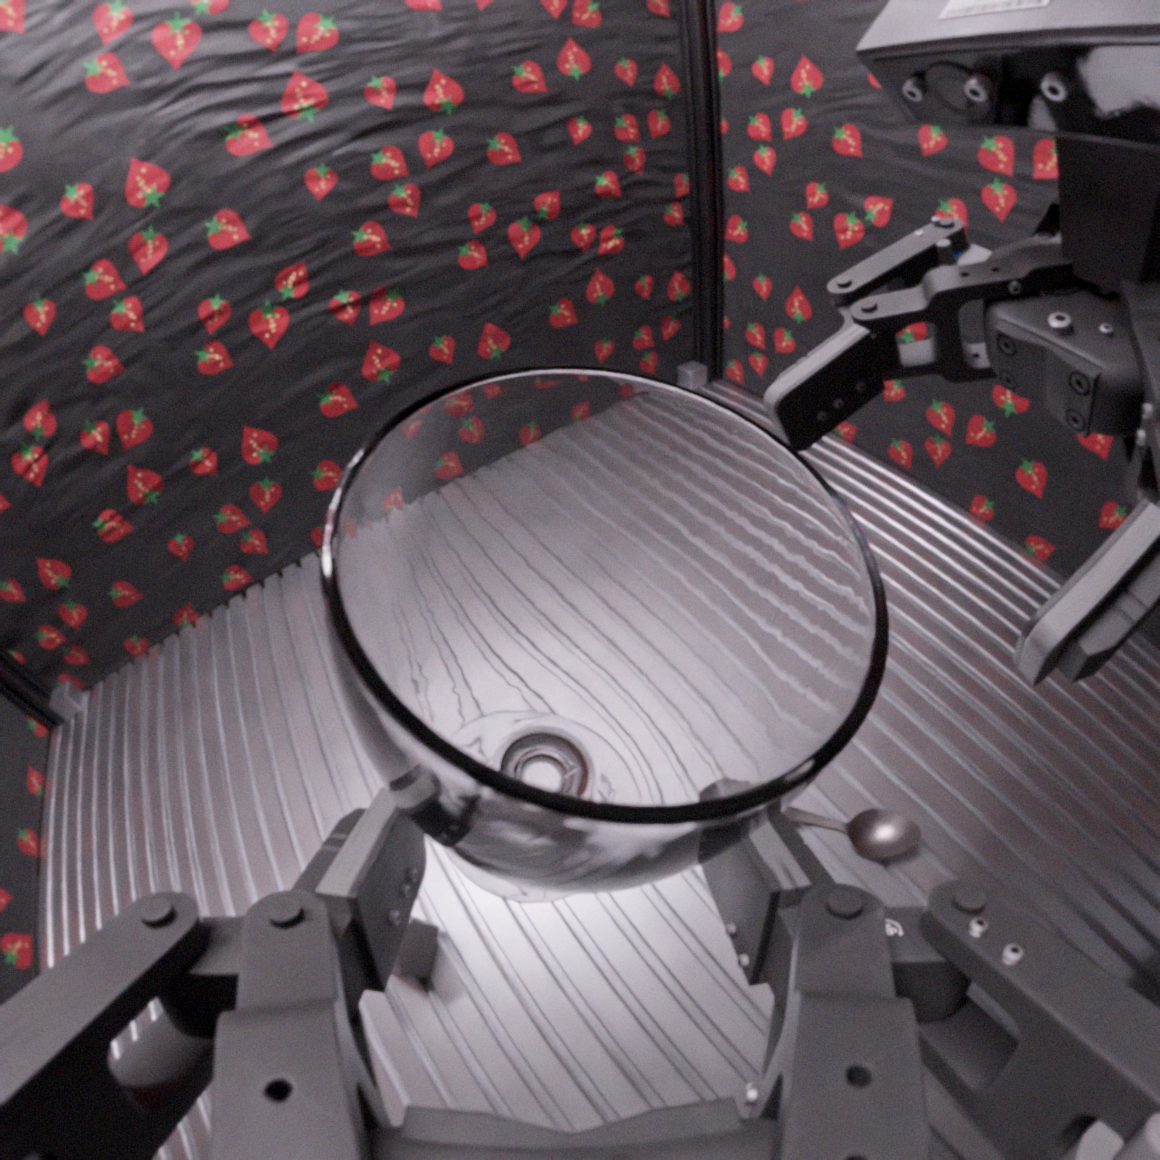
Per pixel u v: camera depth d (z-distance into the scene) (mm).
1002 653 436
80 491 416
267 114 328
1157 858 249
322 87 340
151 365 408
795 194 557
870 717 426
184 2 206
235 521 573
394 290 535
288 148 364
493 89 433
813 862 73
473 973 307
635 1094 236
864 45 77
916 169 404
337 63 330
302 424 563
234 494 554
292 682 513
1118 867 262
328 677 518
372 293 522
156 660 554
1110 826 290
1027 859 298
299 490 609
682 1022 271
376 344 563
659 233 683
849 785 379
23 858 320
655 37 466
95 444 405
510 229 566
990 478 537
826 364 123
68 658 487
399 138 421
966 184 368
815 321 659
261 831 393
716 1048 254
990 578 506
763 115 509
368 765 439
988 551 535
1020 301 93
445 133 444
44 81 176
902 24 67
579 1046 265
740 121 542
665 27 460
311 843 384
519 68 428
